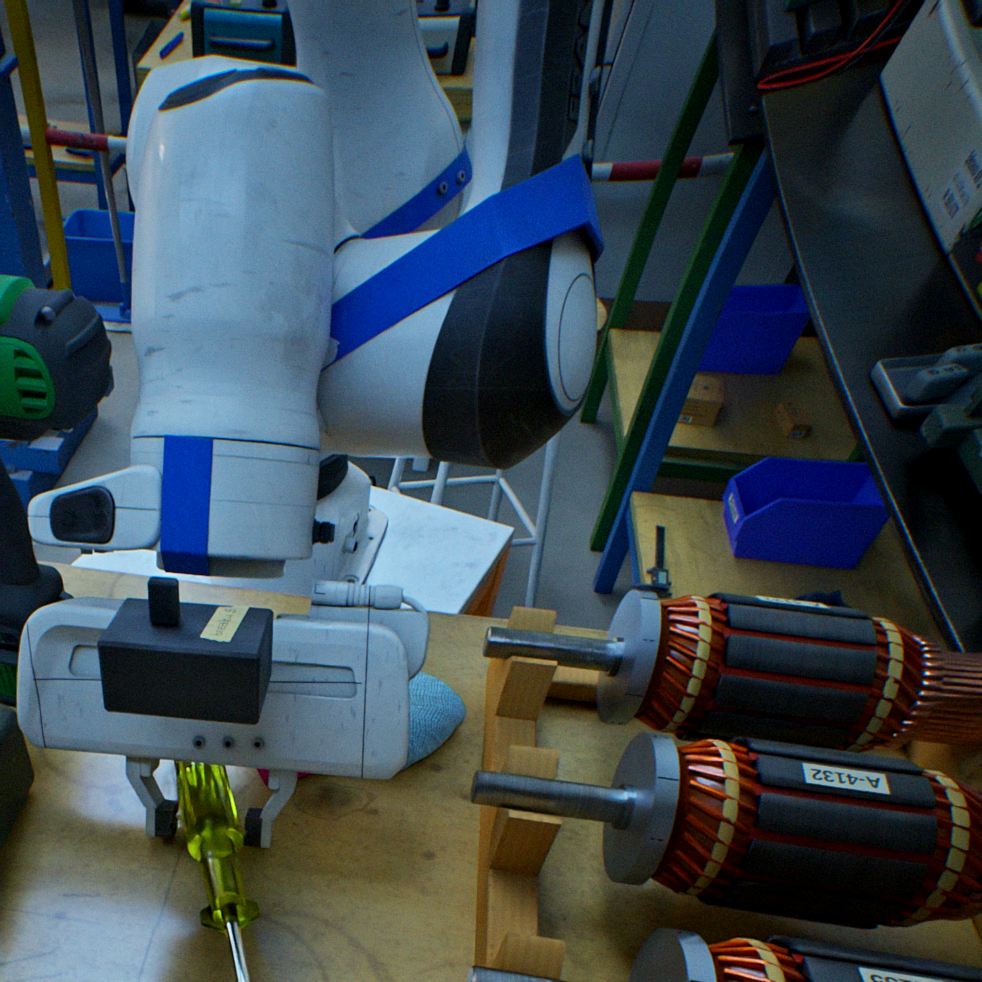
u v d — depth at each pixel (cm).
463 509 223.9
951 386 88.1
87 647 43.6
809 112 137.9
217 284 35.0
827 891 38.7
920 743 52.1
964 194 108.8
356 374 40.8
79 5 224.7
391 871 47.6
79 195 364.8
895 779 38.1
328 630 41.6
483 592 97.0
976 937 45.4
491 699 53.0
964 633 68.2
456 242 36.4
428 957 44.3
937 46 128.2
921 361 92.8
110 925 45.2
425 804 50.5
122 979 43.3
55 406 39.0
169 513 38.1
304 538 40.5
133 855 48.1
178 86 62.8
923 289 103.8
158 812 46.9
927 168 117.9
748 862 38.4
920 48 132.0
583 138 37.3
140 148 64.4
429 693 53.1
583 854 48.4
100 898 46.3
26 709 44.7
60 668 43.9
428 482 192.9
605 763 52.6
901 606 160.2
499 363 37.1
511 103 35.3
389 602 42.0
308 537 40.9
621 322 230.6
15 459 212.3
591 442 245.2
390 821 49.7
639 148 233.0
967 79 118.7
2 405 39.8
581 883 47.2
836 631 44.4
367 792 51.1
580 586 204.6
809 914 40.4
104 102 438.2
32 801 50.4
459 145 61.2
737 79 166.5
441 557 94.2
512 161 35.6
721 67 171.4
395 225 61.5
